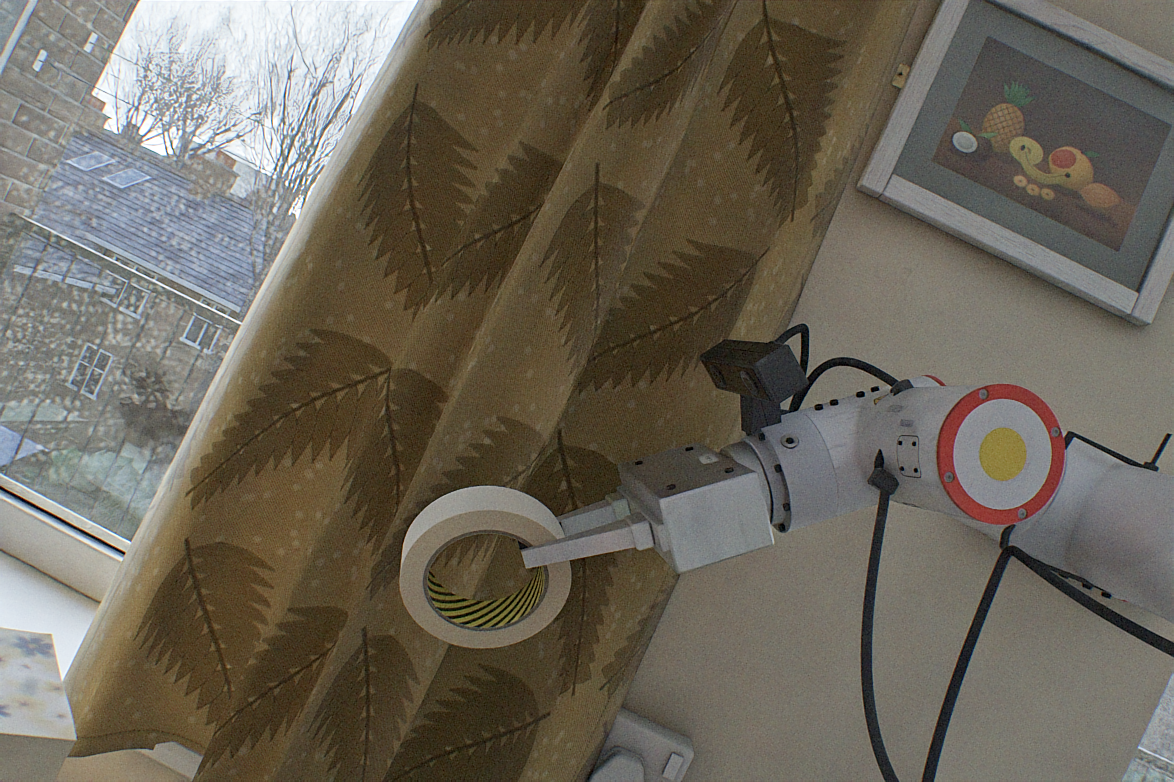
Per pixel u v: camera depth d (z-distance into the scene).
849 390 0.812
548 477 0.774
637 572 0.706
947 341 0.812
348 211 0.712
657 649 0.807
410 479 0.742
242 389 0.704
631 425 0.775
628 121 0.722
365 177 0.711
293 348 0.730
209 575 0.759
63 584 0.965
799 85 0.767
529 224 0.745
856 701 0.802
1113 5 0.819
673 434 0.728
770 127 0.772
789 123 0.762
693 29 0.741
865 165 0.819
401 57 0.717
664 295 0.779
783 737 0.802
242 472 0.740
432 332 0.716
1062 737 0.797
